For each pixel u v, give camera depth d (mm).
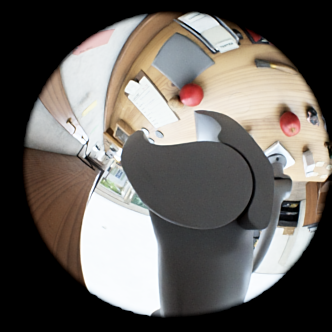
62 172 108
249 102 145
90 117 257
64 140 153
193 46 79
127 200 4003
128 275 532
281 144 156
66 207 57
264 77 67
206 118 73
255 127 189
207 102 211
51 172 63
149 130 466
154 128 432
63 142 152
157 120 365
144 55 120
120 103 346
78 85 68
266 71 51
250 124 193
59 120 72
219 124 54
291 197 1036
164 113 314
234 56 67
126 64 129
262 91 99
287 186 122
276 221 109
